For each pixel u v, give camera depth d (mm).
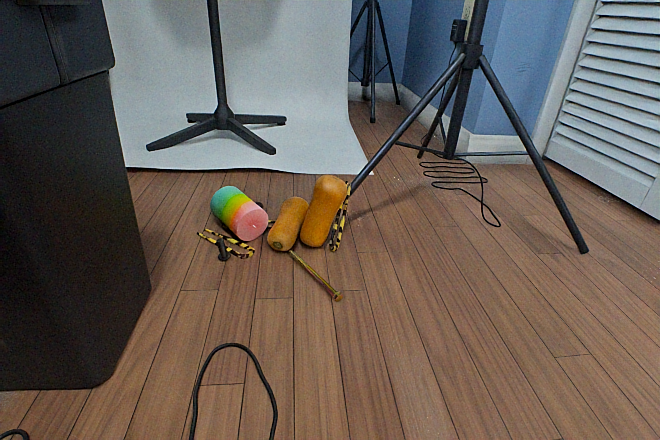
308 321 481
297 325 474
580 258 643
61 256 298
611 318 511
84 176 331
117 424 346
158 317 471
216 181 844
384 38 1442
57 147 289
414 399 389
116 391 376
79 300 326
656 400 395
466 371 424
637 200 797
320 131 1225
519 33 874
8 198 245
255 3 1227
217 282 539
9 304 295
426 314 504
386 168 969
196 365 412
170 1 1193
